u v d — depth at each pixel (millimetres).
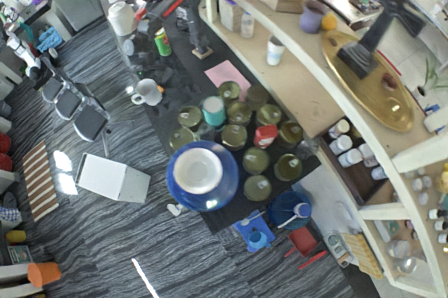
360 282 1348
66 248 1516
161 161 1771
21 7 1703
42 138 1902
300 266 1392
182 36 1165
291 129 868
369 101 535
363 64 521
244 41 1068
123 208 1647
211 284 1436
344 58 562
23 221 1511
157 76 766
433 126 473
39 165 1793
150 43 692
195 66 1082
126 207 1650
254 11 699
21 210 1627
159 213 1631
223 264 1489
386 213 584
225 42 1129
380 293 1279
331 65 560
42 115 2006
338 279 1383
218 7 1098
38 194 1687
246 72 1057
